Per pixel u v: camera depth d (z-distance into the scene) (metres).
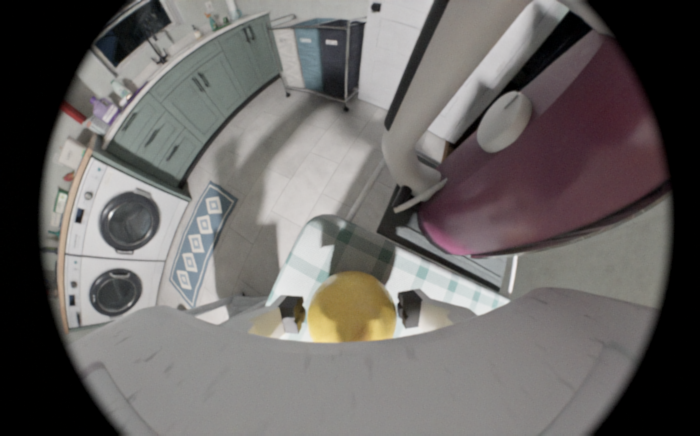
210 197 1.015
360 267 0.140
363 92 1.265
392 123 0.094
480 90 0.703
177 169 0.844
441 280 0.143
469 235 0.104
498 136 0.054
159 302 0.716
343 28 0.551
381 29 0.624
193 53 0.394
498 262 0.170
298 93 1.357
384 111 1.358
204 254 0.908
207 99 0.785
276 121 1.238
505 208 0.067
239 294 0.831
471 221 0.095
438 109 0.068
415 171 0.135
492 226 0.081
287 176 1.111
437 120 1.175
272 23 0.711
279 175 1.108
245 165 1.108
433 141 1.319
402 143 0.103
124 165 0.309
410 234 0.169
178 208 0.870
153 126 0.456
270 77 1.257
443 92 0.055
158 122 0.480
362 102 1.369
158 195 0.637
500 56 0.406
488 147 0.065
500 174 0.062
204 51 0.459
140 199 0.470
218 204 1.009
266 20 0.645
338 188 1.119
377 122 1.308
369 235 0.149
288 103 1.308
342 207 1.088
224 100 0.958
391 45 0.725
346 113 1.309
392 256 0.145
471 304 0.138
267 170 1.111
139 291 0.496
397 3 0.401
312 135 1.216
